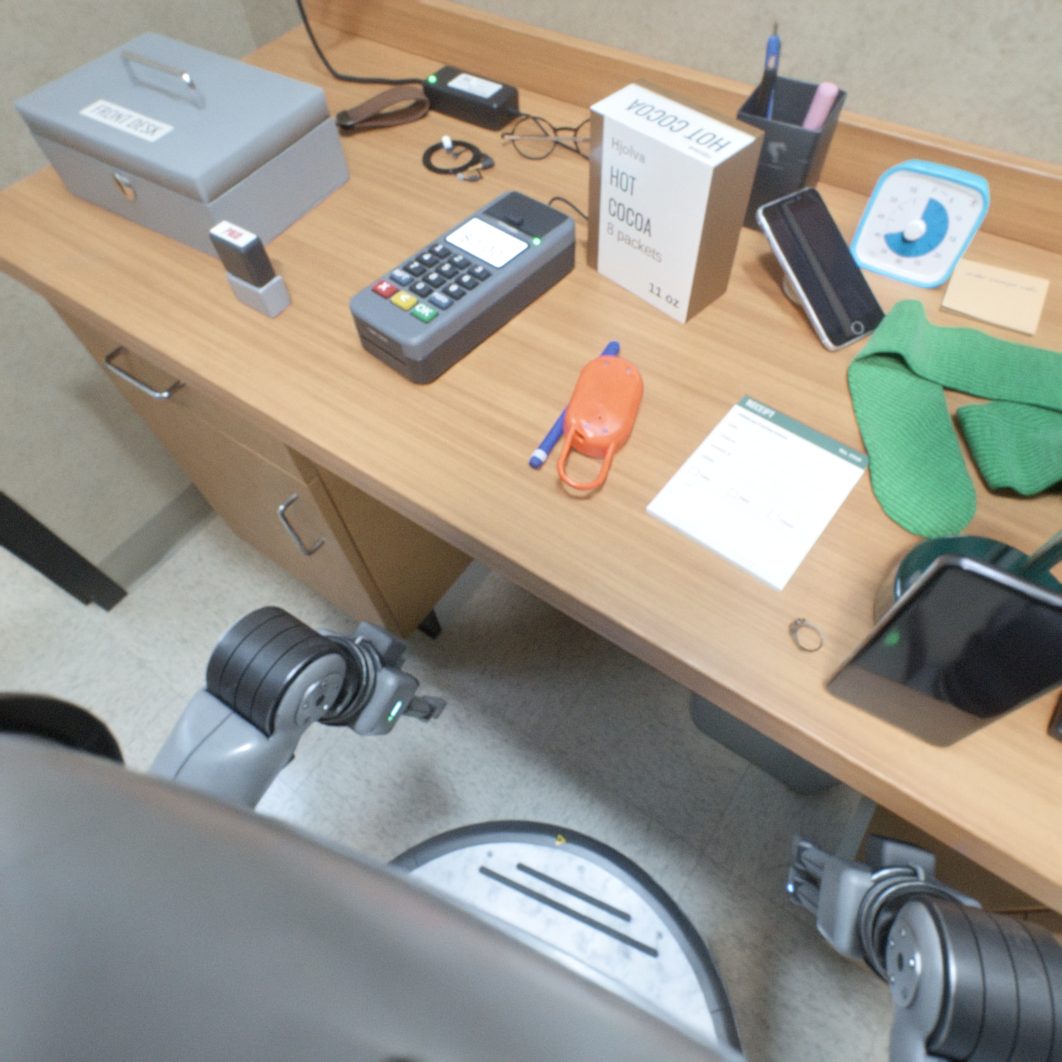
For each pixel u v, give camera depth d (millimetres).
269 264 587
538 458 510
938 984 312
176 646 1287
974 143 614
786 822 1086
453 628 1284
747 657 433
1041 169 587
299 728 420
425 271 564
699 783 1122
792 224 569
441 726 1188
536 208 605
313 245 672
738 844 1072
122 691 1244
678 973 767
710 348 576
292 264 657
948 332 567
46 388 1040
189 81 619
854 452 506
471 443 532
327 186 706
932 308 591
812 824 1083
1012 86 572
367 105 766
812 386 550
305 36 906
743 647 436
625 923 795
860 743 402
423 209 696
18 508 1082
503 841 847
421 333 527
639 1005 112
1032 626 283
